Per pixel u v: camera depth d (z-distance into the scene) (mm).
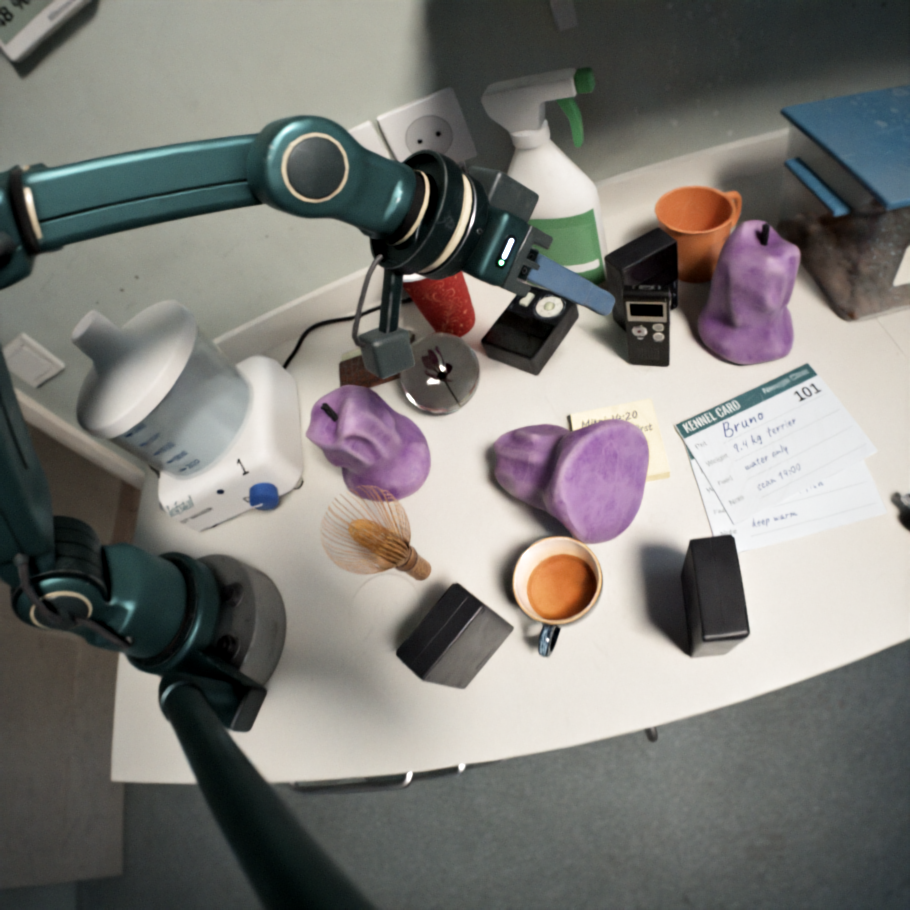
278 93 428
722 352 432
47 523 273
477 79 446
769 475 377
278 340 686
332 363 632
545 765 1081
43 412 718
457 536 457
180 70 386
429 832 1082
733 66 441
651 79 456
